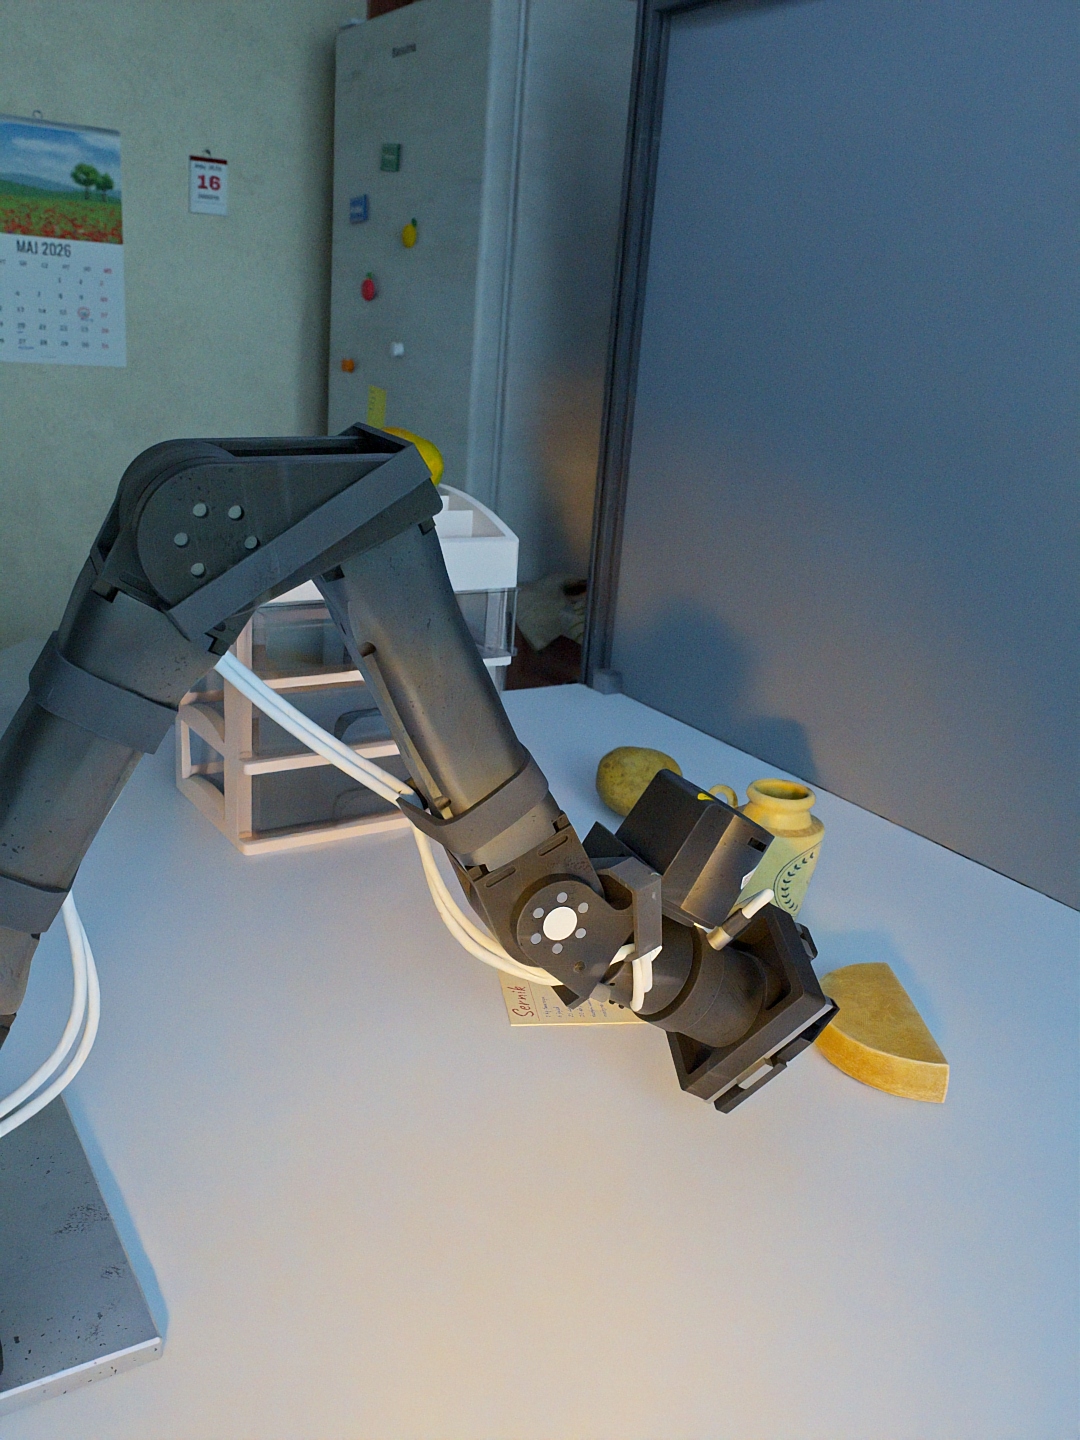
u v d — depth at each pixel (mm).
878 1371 567
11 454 2451
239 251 2569
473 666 563
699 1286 610
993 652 1112
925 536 1163
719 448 1398
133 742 509
